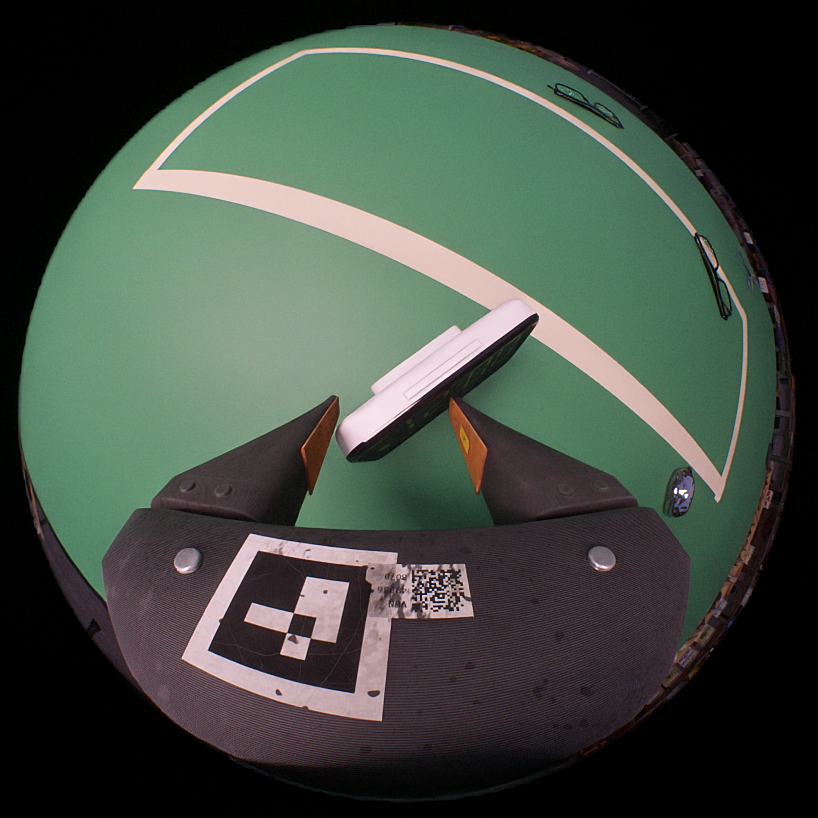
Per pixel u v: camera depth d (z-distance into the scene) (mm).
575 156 206
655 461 237
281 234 190
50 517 167
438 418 212
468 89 188
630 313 222
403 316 204
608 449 228
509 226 206
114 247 167
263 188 184
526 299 211
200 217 180
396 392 130
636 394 228
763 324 277
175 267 182
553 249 211
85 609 962
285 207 188
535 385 217
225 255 187
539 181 205
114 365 181
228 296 190
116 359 180
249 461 77
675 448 240
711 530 270
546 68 187
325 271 196
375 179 193
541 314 213
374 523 213
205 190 176
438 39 167
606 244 215
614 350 222
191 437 195
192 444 195
